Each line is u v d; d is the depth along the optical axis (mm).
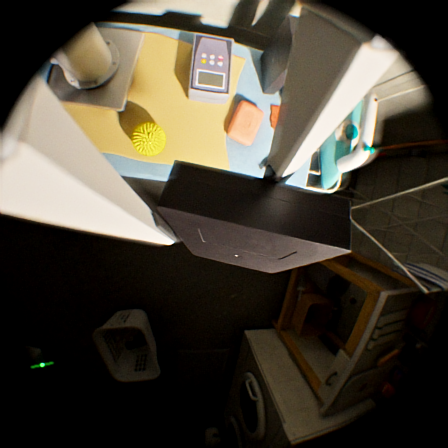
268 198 91
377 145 1078
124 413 1604
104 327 1084
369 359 761
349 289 1483
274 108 419
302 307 1384
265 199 91
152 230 79
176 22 420
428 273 621
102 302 1311
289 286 1475
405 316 736
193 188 91
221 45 328
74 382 1406
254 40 470
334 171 455
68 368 1364
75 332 1312
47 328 1253
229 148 425
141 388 1560
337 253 92
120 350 1338
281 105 65
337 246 84
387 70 437
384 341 738
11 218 1042
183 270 1388
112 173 56
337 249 86
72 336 1313
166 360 1536
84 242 1198
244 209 89
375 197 1337
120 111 356
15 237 1073
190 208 88
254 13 366
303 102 55
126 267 1296
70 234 1166
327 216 89
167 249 1331
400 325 743
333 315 1434
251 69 394
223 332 1583
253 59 389
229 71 343
